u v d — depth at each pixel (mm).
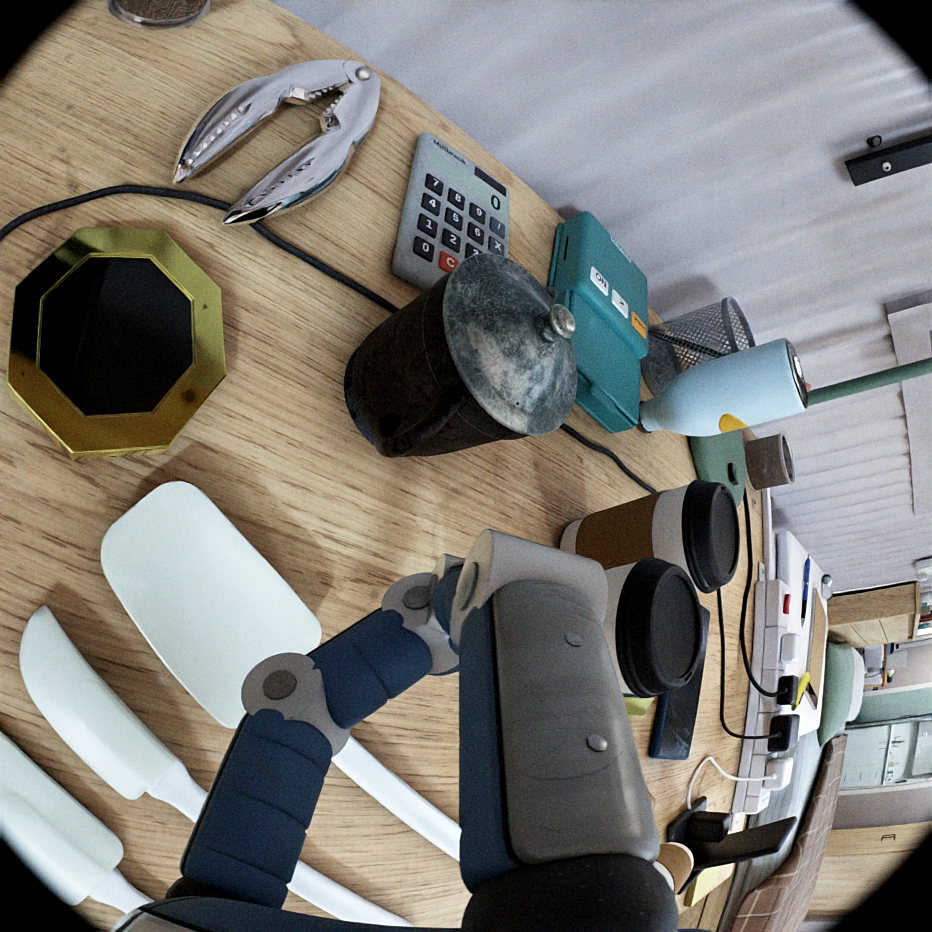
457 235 319
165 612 167
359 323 272
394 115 324
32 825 104
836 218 397
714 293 527
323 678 95
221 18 231
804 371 623
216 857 60
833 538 1194
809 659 784
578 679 53
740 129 346
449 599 87
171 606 169
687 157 389
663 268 511
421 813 224
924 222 337
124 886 120
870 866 2136
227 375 217
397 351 220
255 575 193
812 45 237
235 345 221
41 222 158
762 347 361
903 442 710
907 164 281
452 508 291
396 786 219
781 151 340
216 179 224
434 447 243
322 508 238
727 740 505
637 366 415
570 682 52
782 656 557
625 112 359
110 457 175
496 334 202
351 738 210
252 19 249
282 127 256
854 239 399
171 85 207
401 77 353
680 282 541
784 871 1276
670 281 546
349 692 95
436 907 220
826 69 257
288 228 251
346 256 274
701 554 266
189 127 214
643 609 210
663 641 215
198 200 213
